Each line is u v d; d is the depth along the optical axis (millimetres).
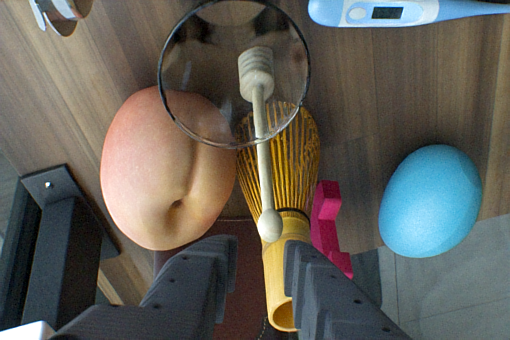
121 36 305
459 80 348
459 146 387
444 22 319
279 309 303
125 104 298
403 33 321
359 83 342
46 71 315
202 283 109
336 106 353
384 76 340
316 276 116
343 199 413
